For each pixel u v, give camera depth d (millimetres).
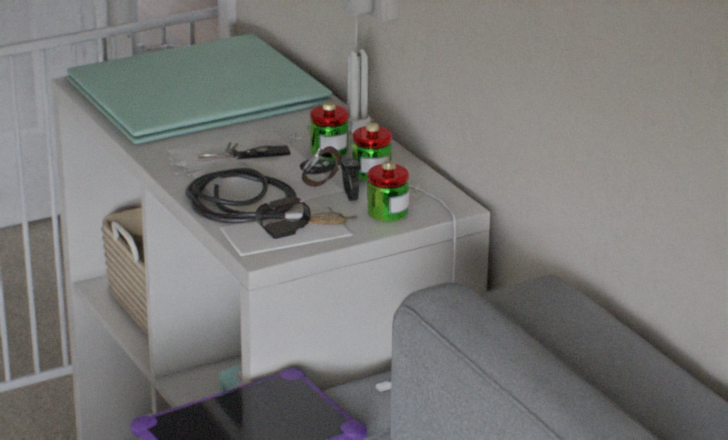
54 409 3666
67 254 3291
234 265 2602
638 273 2466
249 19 3407
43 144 4297
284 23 3277
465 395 2247
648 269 2444
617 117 2432
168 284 2967
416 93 2903
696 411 2243
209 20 5552
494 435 2202
